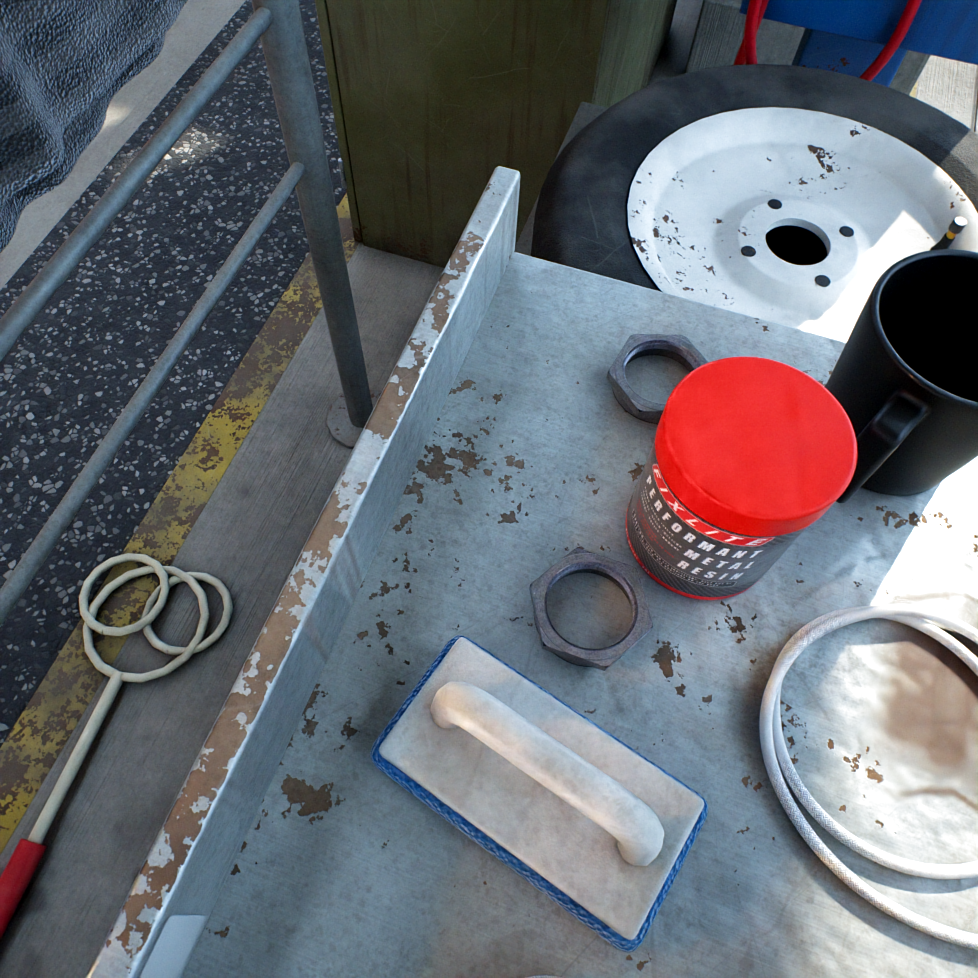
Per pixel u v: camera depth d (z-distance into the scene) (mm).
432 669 350
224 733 292
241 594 1215
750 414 319
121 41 532
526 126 1200
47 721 1121
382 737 336
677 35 1891
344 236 1568
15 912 1010
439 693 307
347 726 352
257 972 308
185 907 284
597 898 300
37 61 478
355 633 372
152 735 1115
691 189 780
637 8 1273
